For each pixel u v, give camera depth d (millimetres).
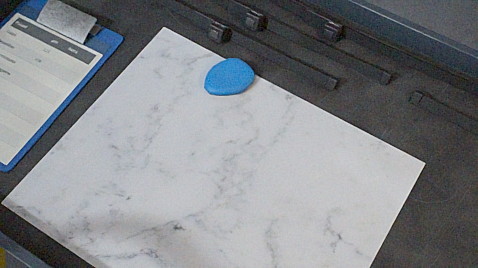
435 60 720
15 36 737
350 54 725
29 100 688
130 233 606
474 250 597
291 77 708
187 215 616
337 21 741
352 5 730
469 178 638
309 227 609
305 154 653
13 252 563
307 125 672
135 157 652
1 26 745
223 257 593
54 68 712
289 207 621
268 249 597
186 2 770
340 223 611
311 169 643
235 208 620
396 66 716
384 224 611
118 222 613
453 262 591
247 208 620
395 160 649
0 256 1467
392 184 634
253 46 722
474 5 1883
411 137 665
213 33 721
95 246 600
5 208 622
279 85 702
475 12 1868
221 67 700
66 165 647
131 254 595
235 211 618
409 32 710
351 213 617
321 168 644
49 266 556
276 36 740
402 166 645
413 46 726
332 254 594
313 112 681
